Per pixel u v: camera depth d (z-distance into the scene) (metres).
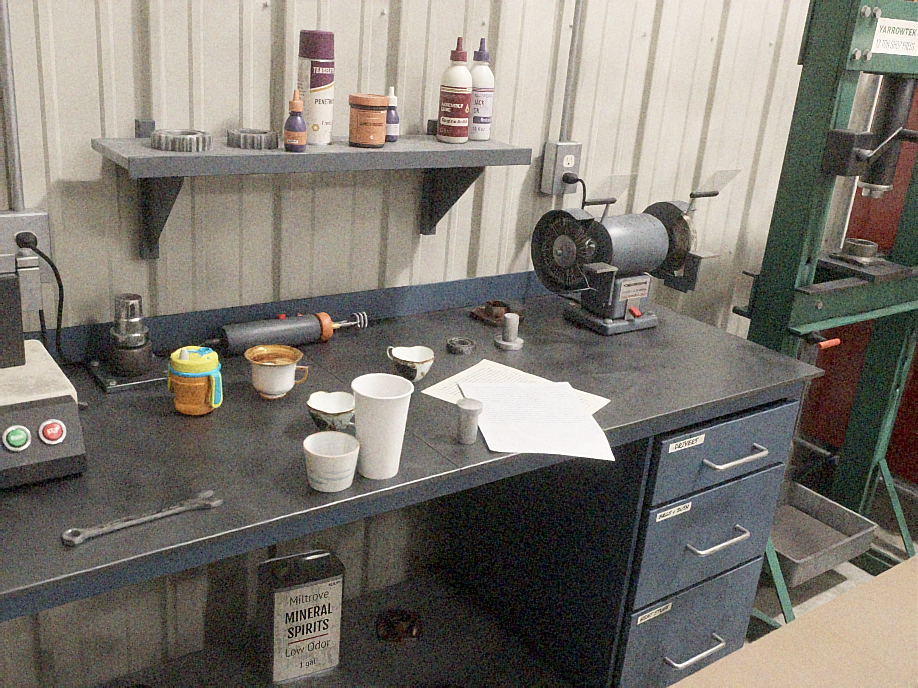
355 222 1.944
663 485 1.744
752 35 2.498
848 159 2.066
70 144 1.563
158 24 1.565
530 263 2.283
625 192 2.406
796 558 2.660
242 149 1.562
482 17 1.968
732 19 2.404
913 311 2.632
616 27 2.201
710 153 2.556
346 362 1.755
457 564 2.296
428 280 2.116
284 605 1.841
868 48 2.062
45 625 1.810
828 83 2.081
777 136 2.703
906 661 1.133
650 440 1.702
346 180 1.902
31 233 1.502
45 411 1.249
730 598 2.047
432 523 2.387
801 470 3.431
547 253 2.014
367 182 1.934
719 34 2.413
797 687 1.071
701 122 2.492
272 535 1.256
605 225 1.976
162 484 1.271
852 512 2.792
